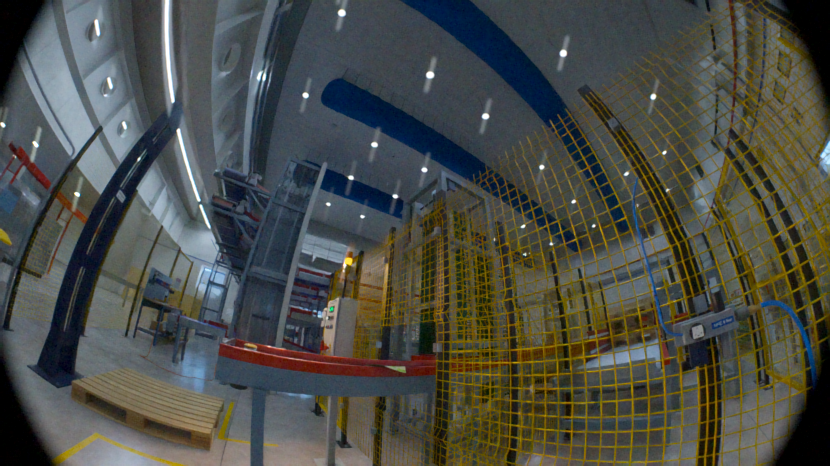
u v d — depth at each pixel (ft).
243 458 2.813
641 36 13.504
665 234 1.404
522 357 5.064
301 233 13.082
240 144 20.388
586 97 2.506
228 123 15.736
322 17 17.421
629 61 16.833
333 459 3.770
